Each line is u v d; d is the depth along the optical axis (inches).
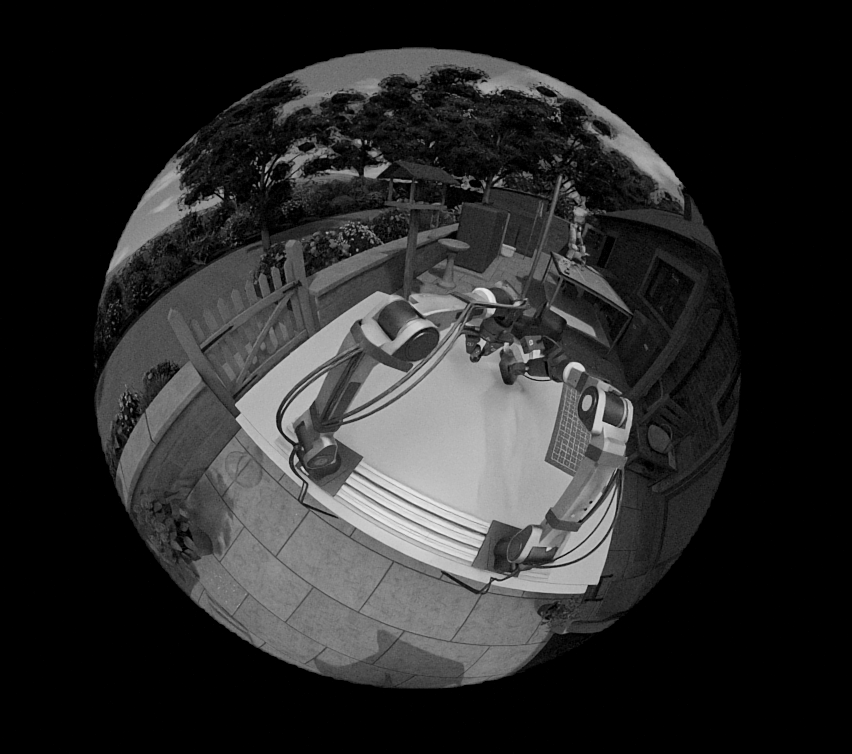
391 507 16.91
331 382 12.36
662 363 37.86
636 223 87.49
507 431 24.77
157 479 20.99
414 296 12.56
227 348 46.02
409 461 21.42
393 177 49.52
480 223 121.38
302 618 19.90
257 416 22.11
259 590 21.96
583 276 97.37
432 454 22.19
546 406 27.87
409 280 77.72
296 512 41.47
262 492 42.54
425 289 122.76
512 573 10.13
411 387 10.74
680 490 29.79
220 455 45.58
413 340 11.12
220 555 24.44
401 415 25.15
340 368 11.81
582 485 8.90
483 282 141.65
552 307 112.58
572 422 26.05
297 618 19.37
